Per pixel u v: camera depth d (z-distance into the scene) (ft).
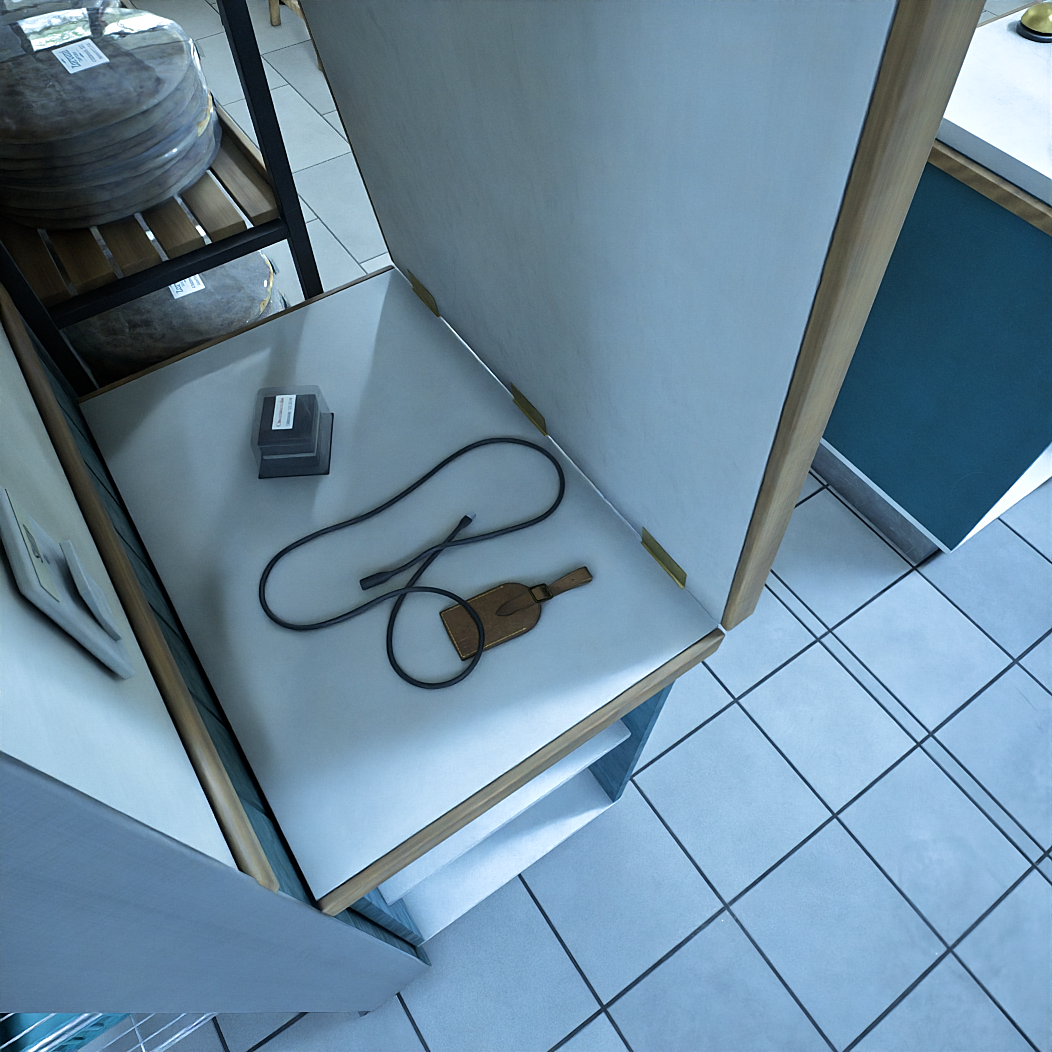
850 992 4.526
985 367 4.774
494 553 2.694
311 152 9.326
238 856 1.604
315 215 8.645
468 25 1.636
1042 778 5.203
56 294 2.974
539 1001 4.513
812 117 0.999
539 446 2.932
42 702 1.059
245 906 1.613
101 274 3.025
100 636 1.387
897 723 5.429
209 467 2.905
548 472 2.886
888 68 0.864
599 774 4.708
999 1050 4.353
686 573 2.516
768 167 1.122
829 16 0.889
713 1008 4.487
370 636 2.523
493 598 2.579
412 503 2.811
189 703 1.878
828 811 5.098
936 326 4.930
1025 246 4.204
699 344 1.592
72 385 3.199
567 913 4.771
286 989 2.520
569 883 4.866
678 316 1.599
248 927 1.739
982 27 4.830
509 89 1.648
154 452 2.946
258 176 3.378
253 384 3.137
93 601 1.365
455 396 3.096
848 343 1.322
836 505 6.449
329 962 2.608
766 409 1.516
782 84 1.009
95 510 2.100
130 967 1.473
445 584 2.628
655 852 4.965
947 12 0.811
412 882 3.374
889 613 5.896
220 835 1.607
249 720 2.369
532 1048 4.384
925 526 5.850
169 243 3.125
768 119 1.066
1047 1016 4.442
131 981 1.537
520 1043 4.398
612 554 2.690
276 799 2.239
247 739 2.336
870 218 1.044
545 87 1.519
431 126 2.154
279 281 8.022
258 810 2.178
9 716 0.929
